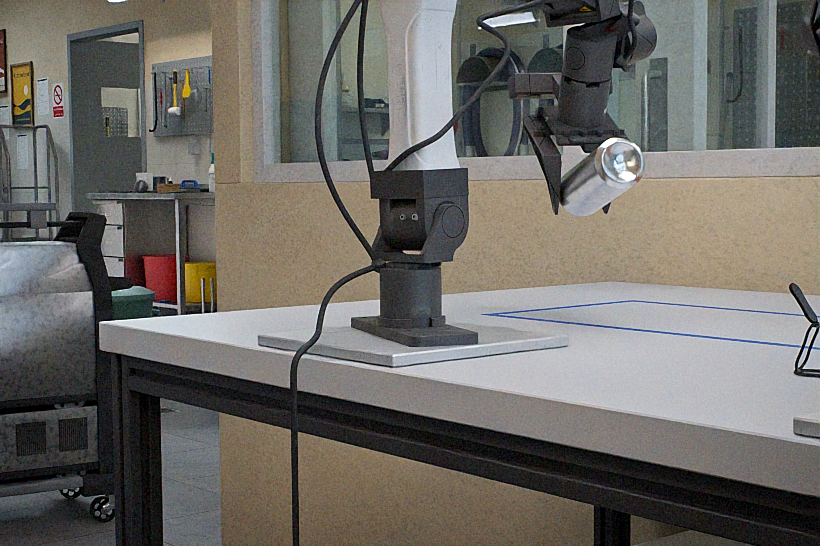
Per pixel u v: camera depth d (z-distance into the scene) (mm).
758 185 2036
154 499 1601
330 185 1307
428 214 1293
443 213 1295
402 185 1304
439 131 1291
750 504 888
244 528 3193
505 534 2503
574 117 1515
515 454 1066
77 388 3679
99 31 10065
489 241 2495
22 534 3607
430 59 1299
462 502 2591
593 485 987
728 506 902
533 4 1347
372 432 1200
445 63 1313
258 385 1344
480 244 2514
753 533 876
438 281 1311
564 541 2388
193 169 9166
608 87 1510
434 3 1287
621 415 948
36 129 10871
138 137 10932
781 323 1510
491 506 2529
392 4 1302
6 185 11515
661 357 1228
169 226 9143
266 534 3122
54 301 3635
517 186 2431
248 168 3137
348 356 1224
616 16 1511
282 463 3056
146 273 8865
